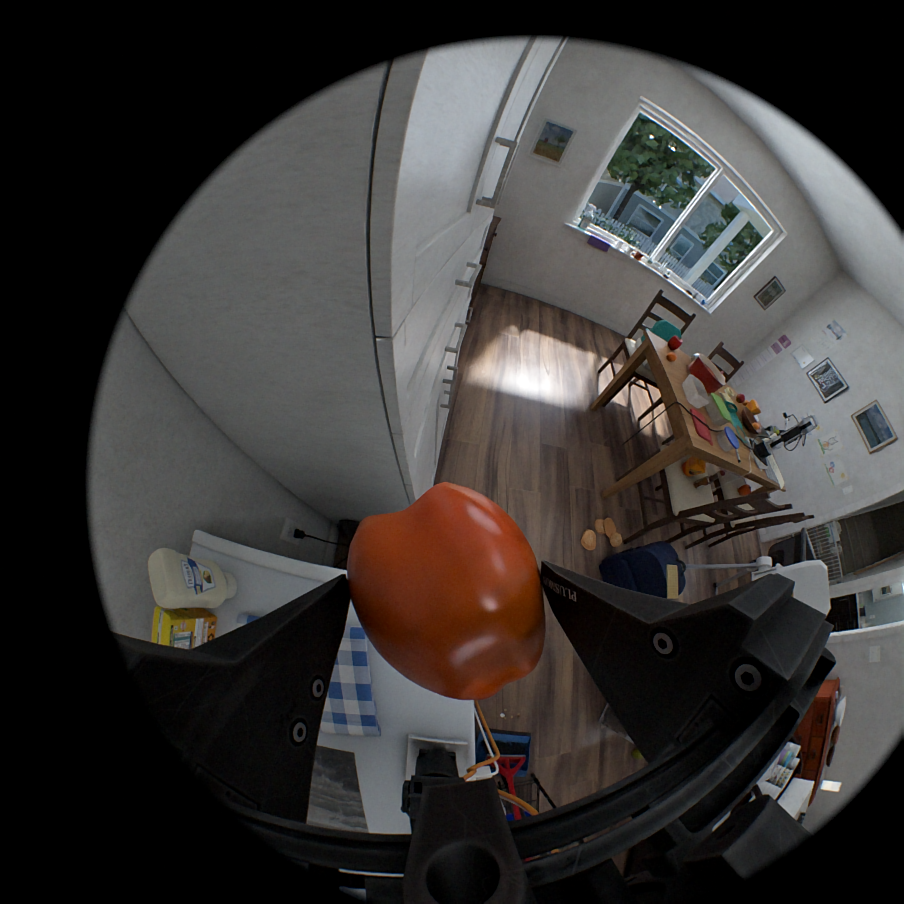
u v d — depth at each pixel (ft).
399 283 0.513
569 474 5.141
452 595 0.217
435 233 0.647
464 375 5.169
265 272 0.304
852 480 4.295
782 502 6.892
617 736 3.289
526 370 5.915
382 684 0.834
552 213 4.873
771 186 2.211
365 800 0.489
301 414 0.877
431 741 0.762
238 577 0.702
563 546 4.481
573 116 2.113
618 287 7.071
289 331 0.499
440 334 1.453
